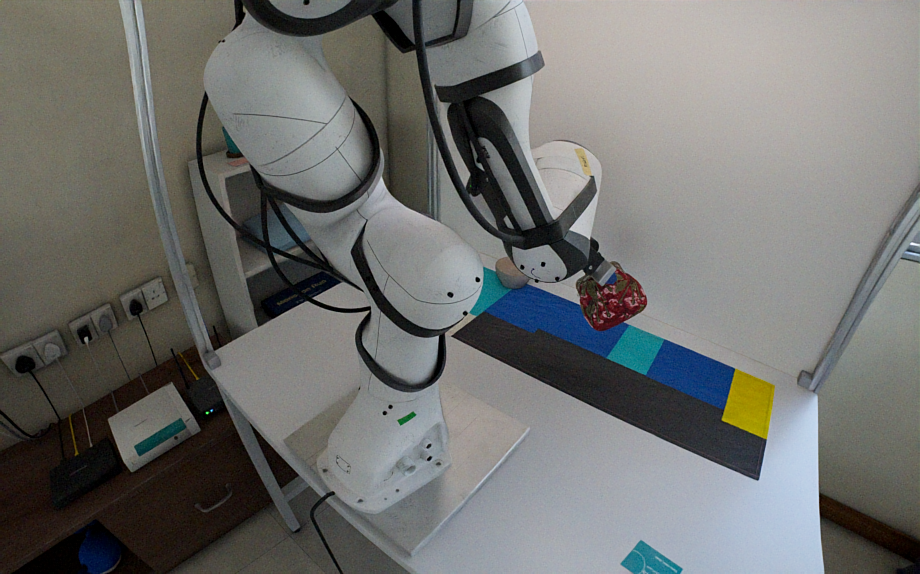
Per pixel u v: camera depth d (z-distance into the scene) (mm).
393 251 432
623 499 587
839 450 1040
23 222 853
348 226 473
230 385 793
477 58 338
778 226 711
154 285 1250
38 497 764
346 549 1208
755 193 723
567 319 996
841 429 1018
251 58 281
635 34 753
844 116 547
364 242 463
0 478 798
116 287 1157
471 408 743
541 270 486
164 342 1369
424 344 520
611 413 745
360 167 380
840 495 1078
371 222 471
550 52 894
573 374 838
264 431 702
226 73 282
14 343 906
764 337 810
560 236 448
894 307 831
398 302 436
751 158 702
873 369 908
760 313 801
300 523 1276
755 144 685
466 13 300
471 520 573
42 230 898
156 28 966
